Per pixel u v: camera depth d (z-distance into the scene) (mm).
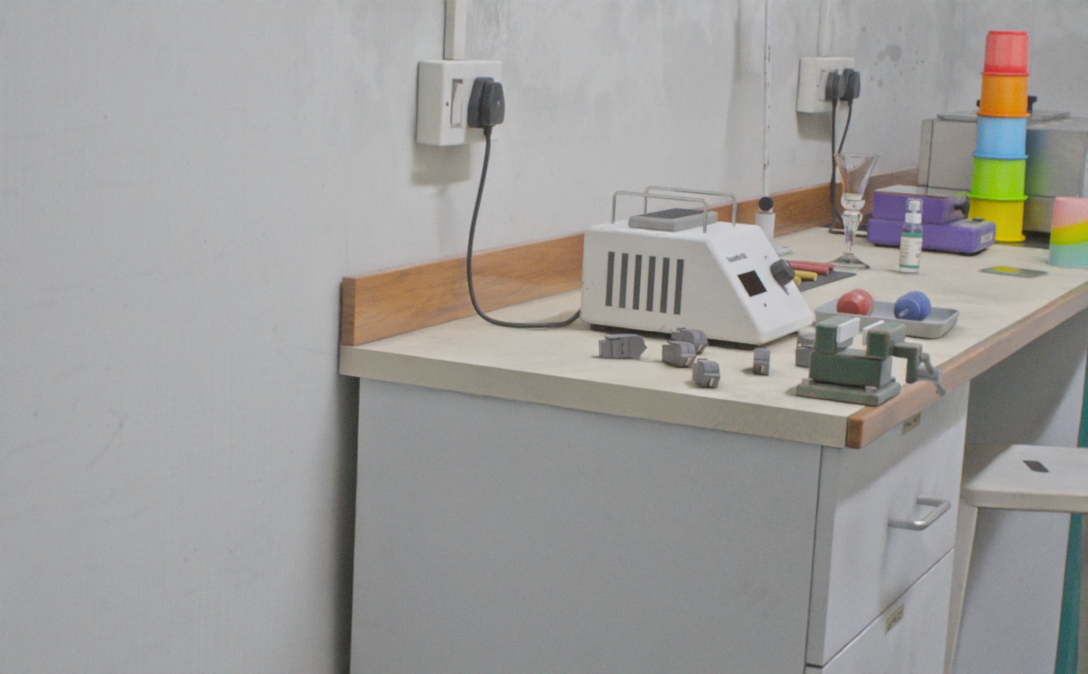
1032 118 3460
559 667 1918
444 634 1970
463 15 2091
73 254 1575
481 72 2105
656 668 1872
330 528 1998
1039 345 3028
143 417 1687
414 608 1981
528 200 2323
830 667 1822
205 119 1715
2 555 1542
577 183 2444
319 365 1939
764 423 1777
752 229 2171
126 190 1627
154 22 1633
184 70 1679
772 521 1798
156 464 1712
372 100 1969
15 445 1539
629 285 2095
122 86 1605
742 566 1818
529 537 1912
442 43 2085
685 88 2734
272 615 1917
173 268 1699
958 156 3352
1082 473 2595
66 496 1605
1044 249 3145
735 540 1817
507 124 2248
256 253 1813
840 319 1838
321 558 1989
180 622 1776
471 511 1936
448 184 2137
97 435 1632
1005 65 3177
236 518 1838
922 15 3817
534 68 2294
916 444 2016
